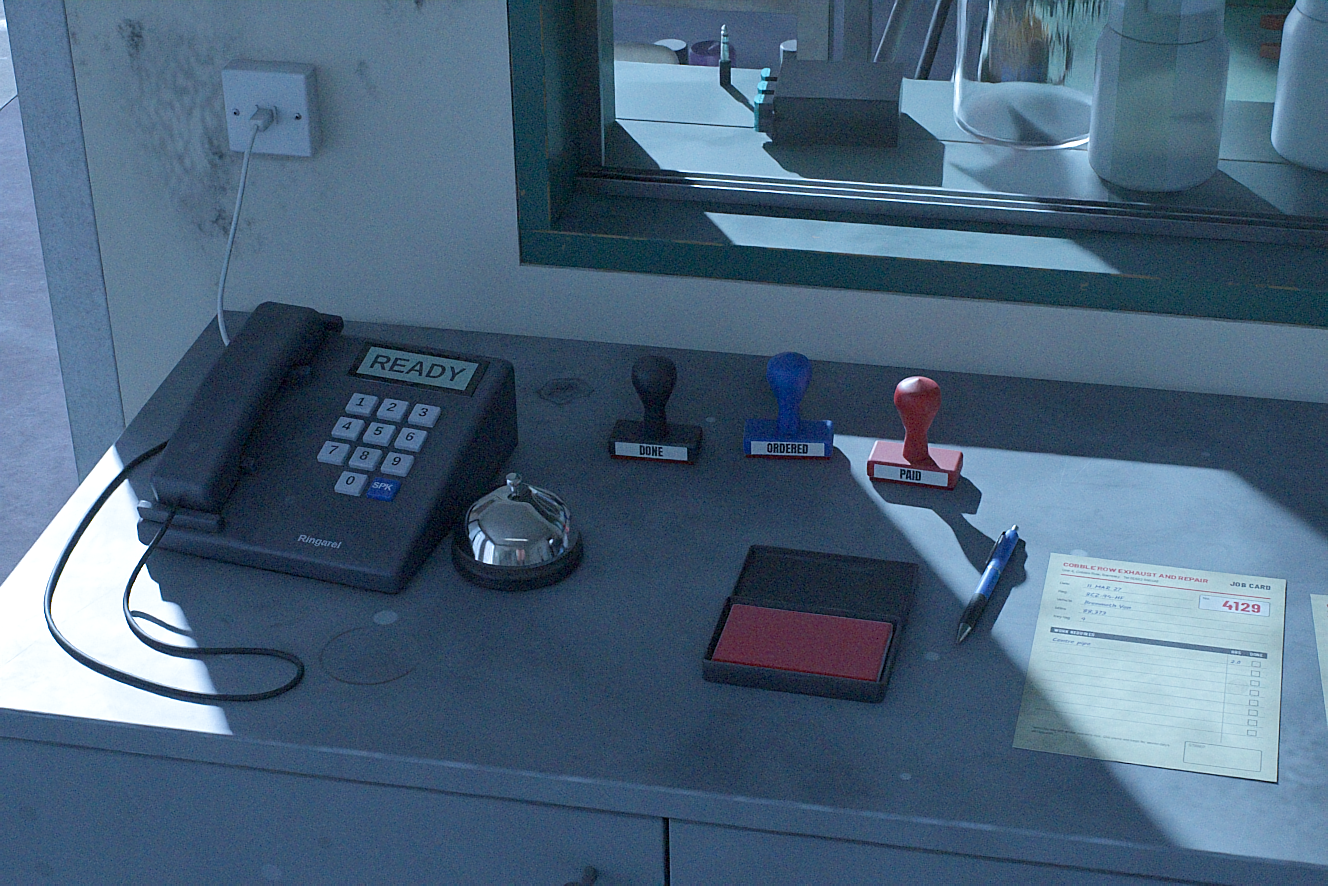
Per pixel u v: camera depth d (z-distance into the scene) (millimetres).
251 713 1438
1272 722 1412
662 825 1400
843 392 1762
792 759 1391
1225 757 1385
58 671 1478
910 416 1620
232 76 1780
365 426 1621
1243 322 1738
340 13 1762
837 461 1678
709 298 1816
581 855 1424
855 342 1809
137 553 1591
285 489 1588
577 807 1406
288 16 1772
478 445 1619
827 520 1612
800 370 1647
